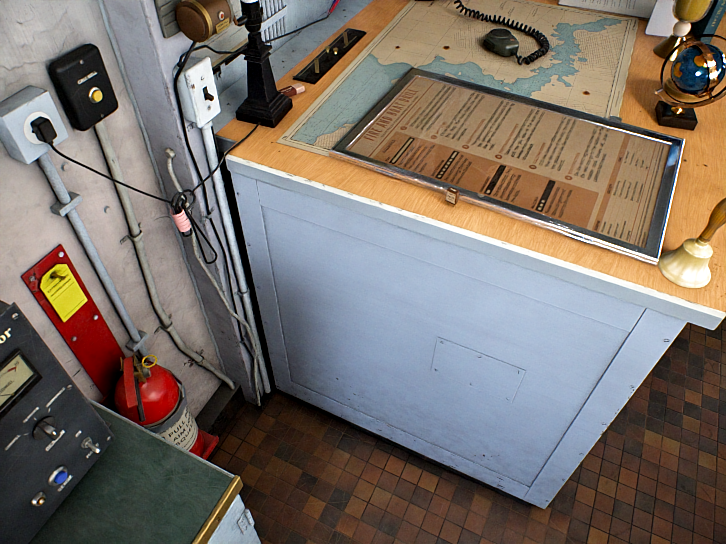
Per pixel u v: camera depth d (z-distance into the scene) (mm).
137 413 1152
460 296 1080
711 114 1206
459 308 1106
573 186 1016
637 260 897
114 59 949
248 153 1092
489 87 1241
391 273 1127
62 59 839
